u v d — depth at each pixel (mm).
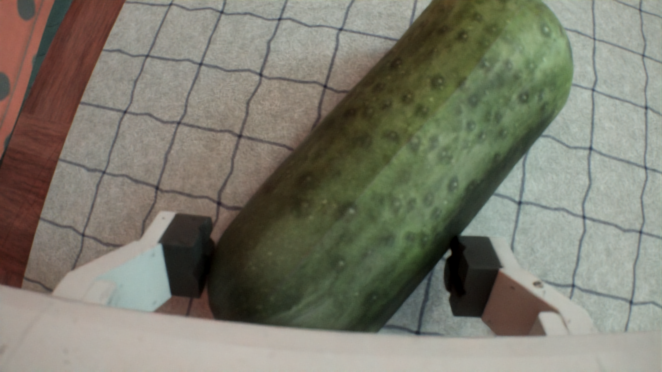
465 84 102
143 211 156
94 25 182
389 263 101
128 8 178
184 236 104
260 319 96
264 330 69
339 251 98
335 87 160
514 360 64
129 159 161
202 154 159
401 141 101
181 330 66
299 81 162
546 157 148
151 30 174
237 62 166
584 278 137
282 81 163
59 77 177
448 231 109
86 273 86
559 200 144
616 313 133
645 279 135
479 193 110
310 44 165
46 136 171
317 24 167
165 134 162
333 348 66
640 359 63
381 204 99
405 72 109
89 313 67
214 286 104
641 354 64
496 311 104
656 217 139
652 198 141
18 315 63
